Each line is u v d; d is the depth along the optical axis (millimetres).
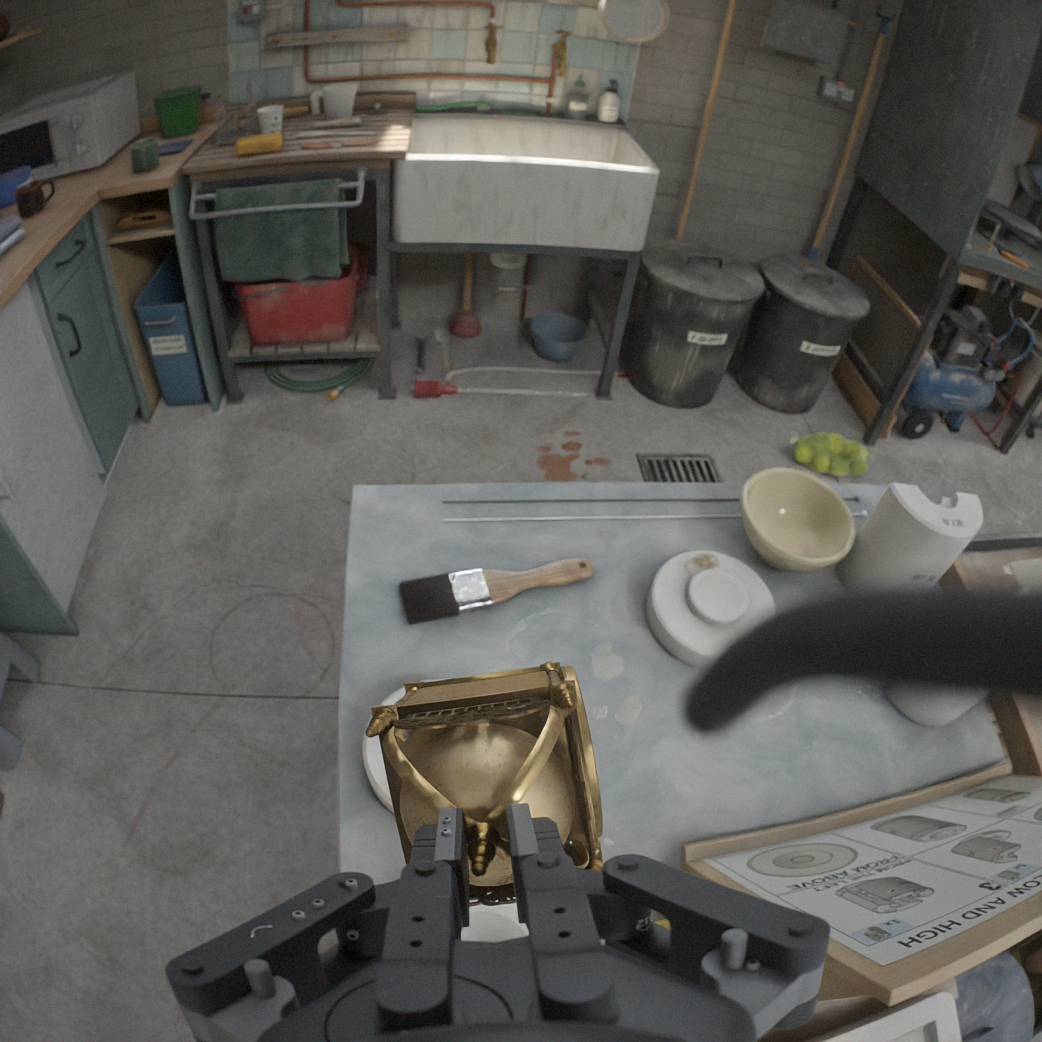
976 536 897
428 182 1691
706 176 2262
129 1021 915
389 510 838
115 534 1765
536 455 2163
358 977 100
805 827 593
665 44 1840
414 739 241
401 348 2473
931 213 1841
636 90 1979
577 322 2521
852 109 2022
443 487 873
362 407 2232
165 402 2163
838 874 462
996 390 2634
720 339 2155
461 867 151
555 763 216
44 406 1391
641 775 645
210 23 1548
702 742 675
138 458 1974
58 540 1487
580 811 240
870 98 1978
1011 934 267
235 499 1909
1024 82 1237
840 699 722
